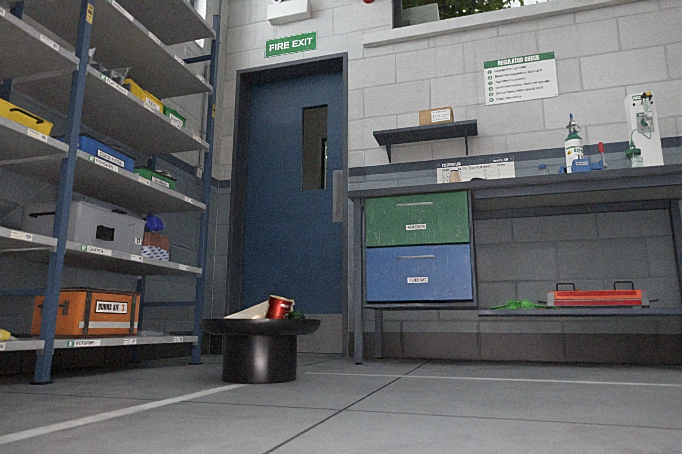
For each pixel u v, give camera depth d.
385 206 2.498
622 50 2.847
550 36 2.986
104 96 2.009
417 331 2.874
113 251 1.884
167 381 1.641
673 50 2.762
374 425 0.914
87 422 0.936
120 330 1.972
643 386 1.546
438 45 3.195
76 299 1.797
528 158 2.880
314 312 3.245
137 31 2.128
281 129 3.600
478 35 3.127
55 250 1.632
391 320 2.935
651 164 2.433
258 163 3.601
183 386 1.505
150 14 2.543
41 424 0.919
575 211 2.685
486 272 2.824
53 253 1.637
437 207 2.417
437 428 0.889
